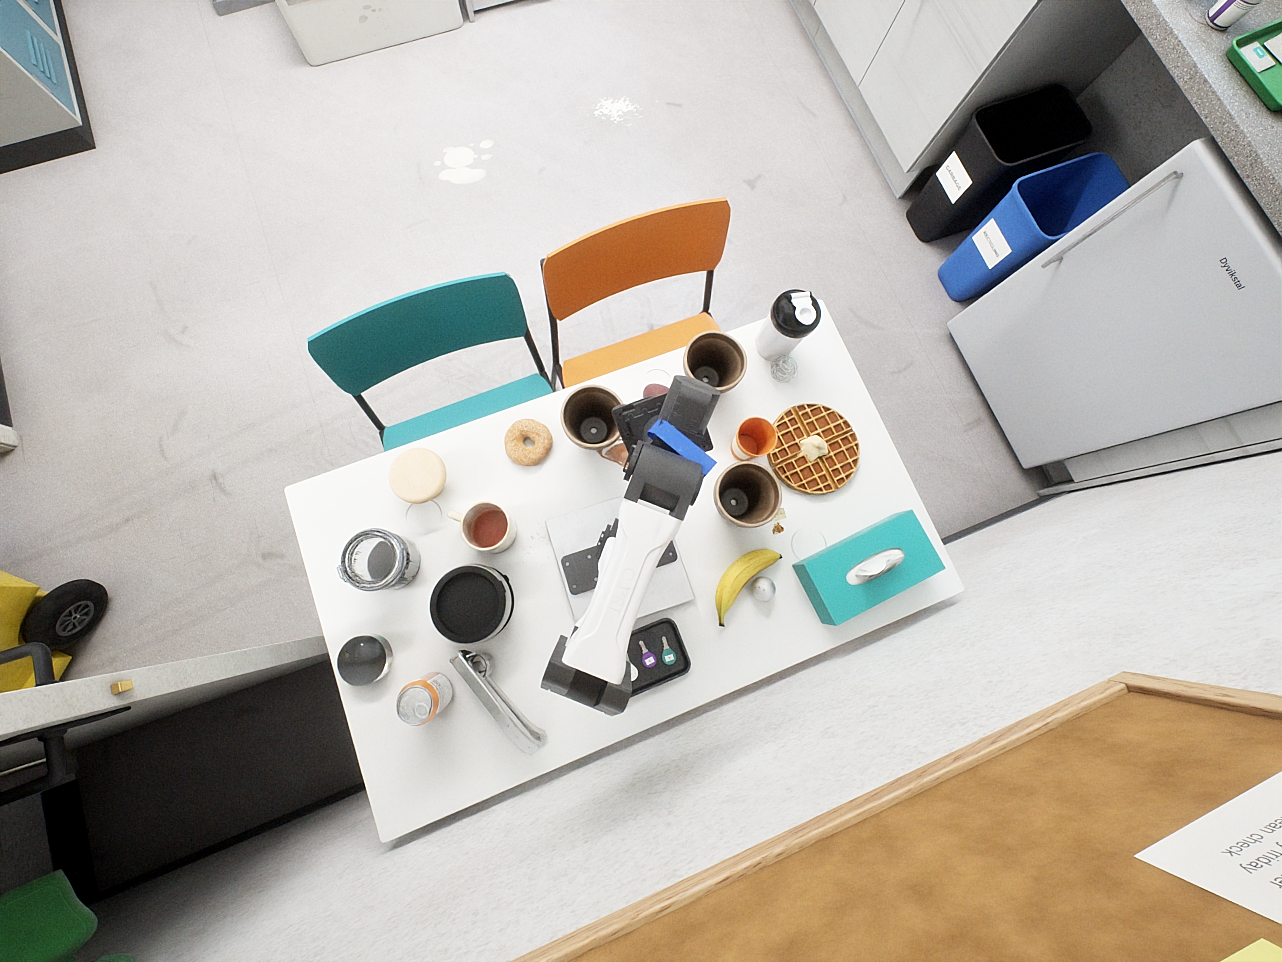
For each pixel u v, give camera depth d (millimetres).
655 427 613
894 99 1831
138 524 1690
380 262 1906
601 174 2017
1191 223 1174
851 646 1027
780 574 1008
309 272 1886
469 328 1153
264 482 1733
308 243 1909
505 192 1984
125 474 1719
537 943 501
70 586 1501
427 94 2055
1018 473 1851
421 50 2094
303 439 1767
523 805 875
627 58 2129
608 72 2111
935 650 836
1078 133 1676
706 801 644
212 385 1790
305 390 1800
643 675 959
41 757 1341
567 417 973
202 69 2034
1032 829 382
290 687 1614
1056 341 1549
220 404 1778
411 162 1992
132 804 1534
